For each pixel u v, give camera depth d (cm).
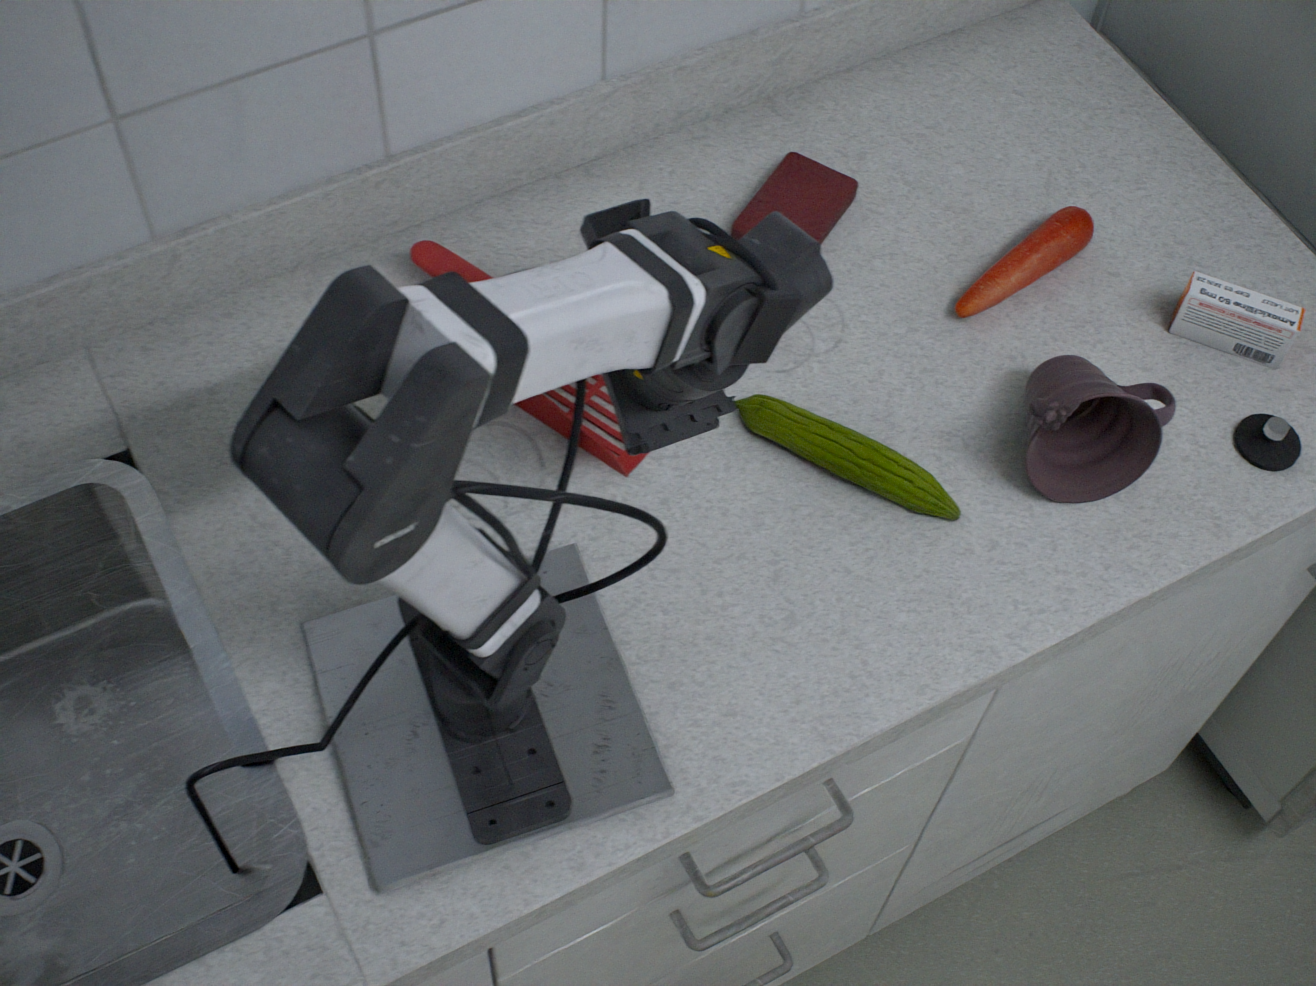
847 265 134.5
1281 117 144.0
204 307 129.7
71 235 118.6
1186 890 198.4
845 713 111.8
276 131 120.7
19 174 111.8
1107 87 147.7
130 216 120.0
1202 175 141.9
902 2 143.8
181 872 123.2
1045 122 144.8
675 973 147.7
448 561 86.1
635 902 121.7
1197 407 127.6
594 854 105.6
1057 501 122.2
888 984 190.9
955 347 130.1
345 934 102.1
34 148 110.8
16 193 113.0
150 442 122.3
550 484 121.4
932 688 113.1
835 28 142.0
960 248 136.0
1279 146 145.7
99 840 124.4
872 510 121.1
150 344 127.4
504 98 130.1
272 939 101.7
